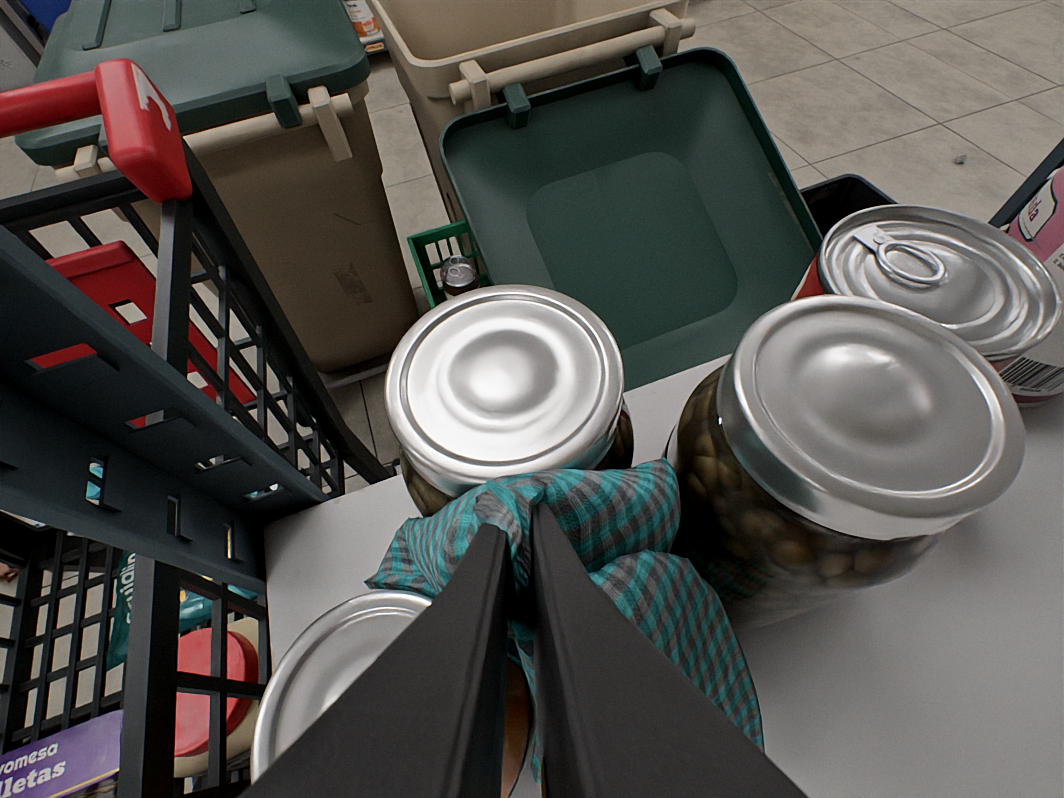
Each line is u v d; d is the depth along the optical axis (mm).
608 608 57
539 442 117
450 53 1131
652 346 770
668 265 801
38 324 134
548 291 142
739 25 2465
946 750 187
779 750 191
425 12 1056
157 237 837
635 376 732
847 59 2216
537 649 73
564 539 74
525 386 126
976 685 197
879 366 122
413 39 1084
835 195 1301
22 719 588
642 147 829
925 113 1954
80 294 133
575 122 781
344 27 774
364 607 130
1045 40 2182
